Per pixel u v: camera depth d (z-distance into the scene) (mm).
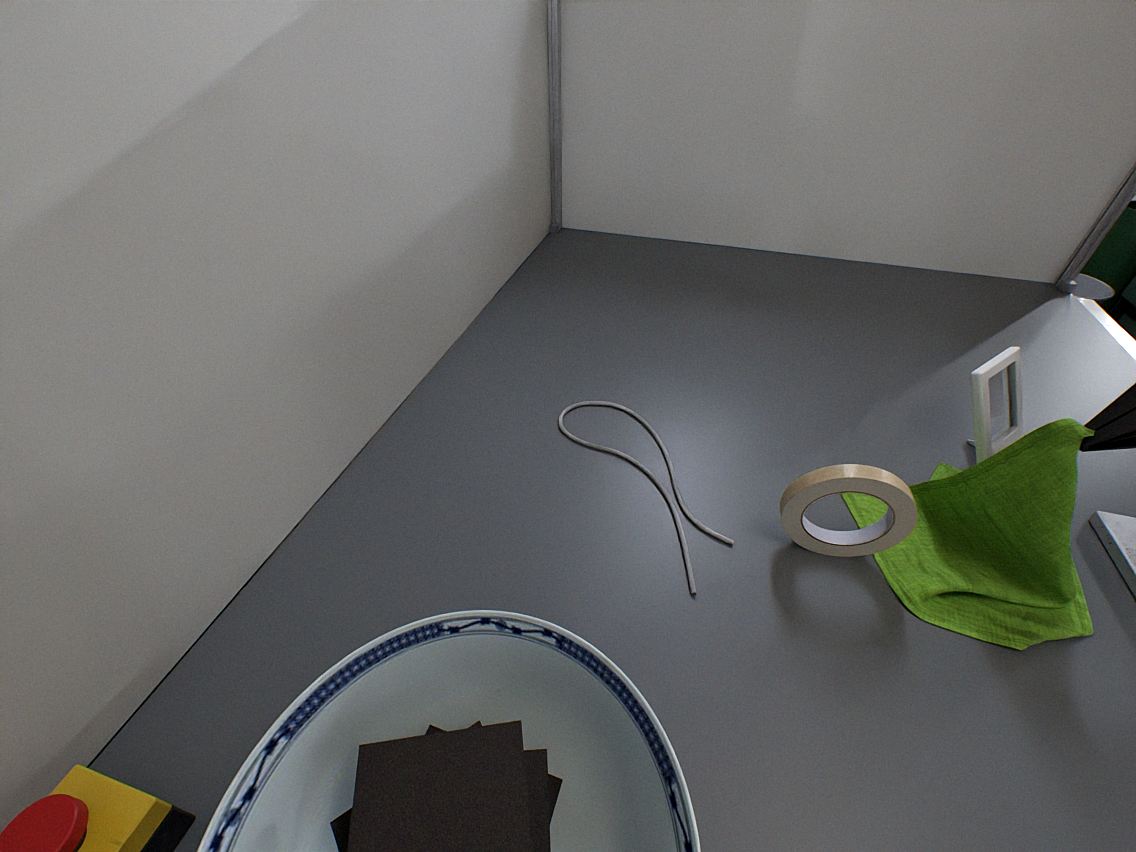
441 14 620
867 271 1030
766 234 1085
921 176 944
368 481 593
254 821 286
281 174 442
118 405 350
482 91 753
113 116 316
